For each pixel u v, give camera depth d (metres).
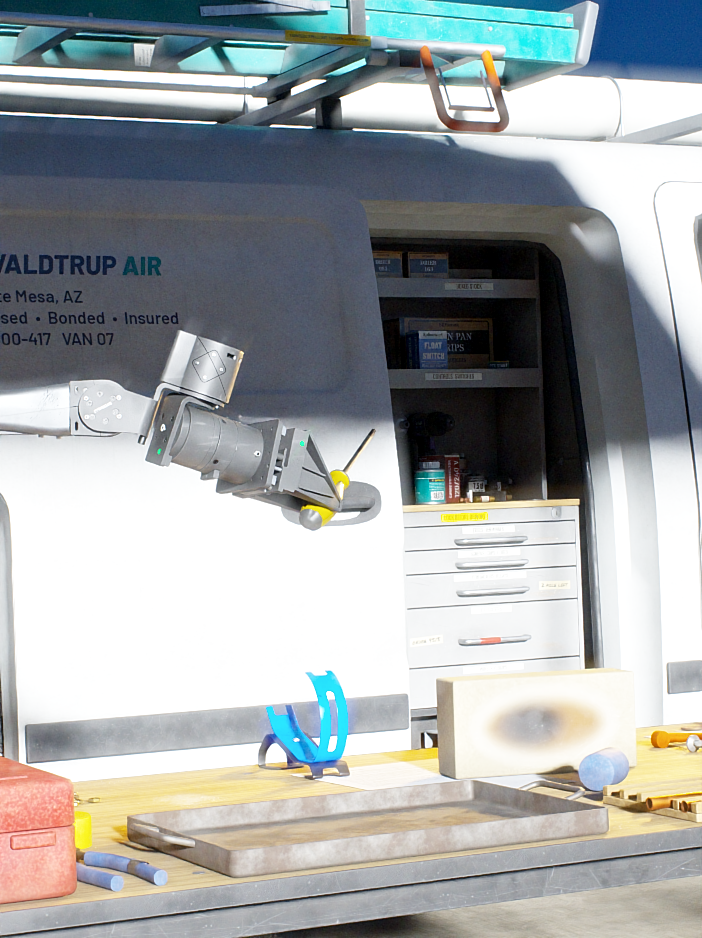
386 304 5.235
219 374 2.222
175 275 4.255
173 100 5.293
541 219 5.019
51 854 1.861
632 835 2.096
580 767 2.403
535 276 5.182
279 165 4.649
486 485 5.266
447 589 4.895
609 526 4.969
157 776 2.667
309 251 4.399
